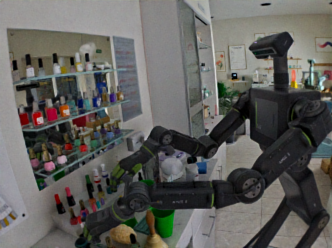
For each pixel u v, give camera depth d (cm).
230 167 302.0
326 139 342.5
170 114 145.8
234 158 330.2
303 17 511.7
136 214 82.3
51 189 75.0
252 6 470.8
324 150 300.1
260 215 189.5
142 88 139.7
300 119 55.5
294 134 54.0
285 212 106.7
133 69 128.6
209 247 126.3
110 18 106.6
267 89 78.2
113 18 109.0
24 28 62.2
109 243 59.4
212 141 95.0
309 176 76.7
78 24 86.2
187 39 164.6
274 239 154.6
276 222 107.5
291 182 83.2
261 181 51.6
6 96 58.6
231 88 664.4
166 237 67.3
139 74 136.0
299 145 53.7
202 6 299.8
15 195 58.9
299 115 59.4
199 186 54.2
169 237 67.5
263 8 484.7
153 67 141.8
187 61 169.6
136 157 72.9
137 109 133.5
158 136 75.1
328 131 53.7
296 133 54.0
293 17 524.9
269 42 65.7
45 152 66.9
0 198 52.0
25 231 62.3
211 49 362.0
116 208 53.3
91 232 53.2
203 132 178.1
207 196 52.4
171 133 78.0
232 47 627.2
